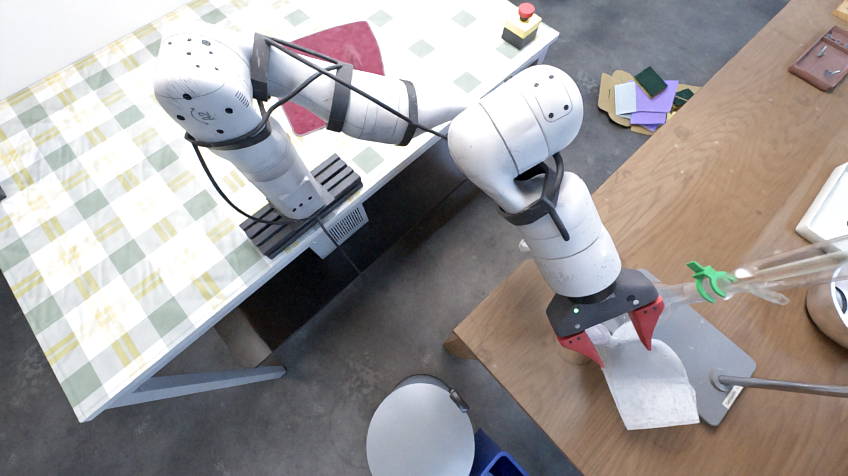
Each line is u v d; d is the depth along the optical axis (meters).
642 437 0.446
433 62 0.819
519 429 1.212
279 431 1.211
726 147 0.621
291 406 1.241
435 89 0.786
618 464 0.434
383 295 1.397
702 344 0.471
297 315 1.142
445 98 0.457
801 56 0.688
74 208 0.669
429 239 1.491
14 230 0.652
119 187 0.688
